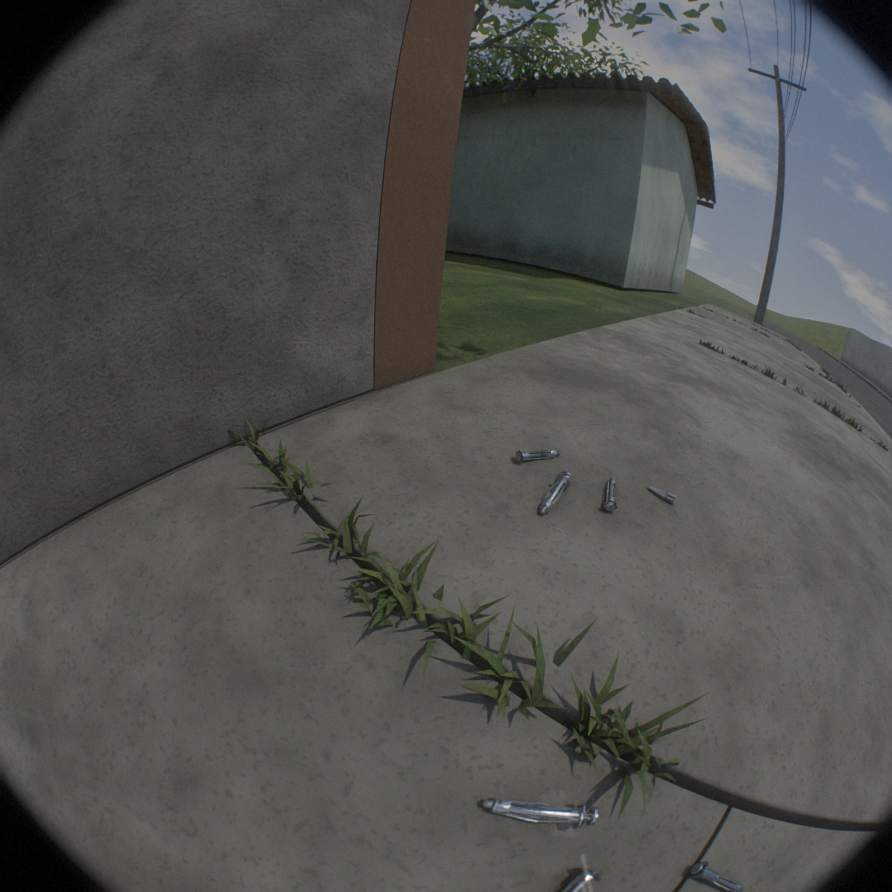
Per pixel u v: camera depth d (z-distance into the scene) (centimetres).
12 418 14.4
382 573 26.2
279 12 13.7
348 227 38.6
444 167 43.9
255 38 14.9
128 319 23.4
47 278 13.7
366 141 33.4
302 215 33.4
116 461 27.1
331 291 41.5
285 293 36.8
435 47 29.4
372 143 34.1
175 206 21.8
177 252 24.6
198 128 18.5
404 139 36.8
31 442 17.1
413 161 39.8
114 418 25.6
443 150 42.0
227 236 28.1
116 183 15.3
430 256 50.9
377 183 38.0
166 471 32.9
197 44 10.9
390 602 22.9
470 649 22.2
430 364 61.8
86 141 9.4
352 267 42.1
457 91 36.9
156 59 8.9
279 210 31.0
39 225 10.1
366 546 28.9
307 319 40.7
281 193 30.0
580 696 18.9
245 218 28.5
